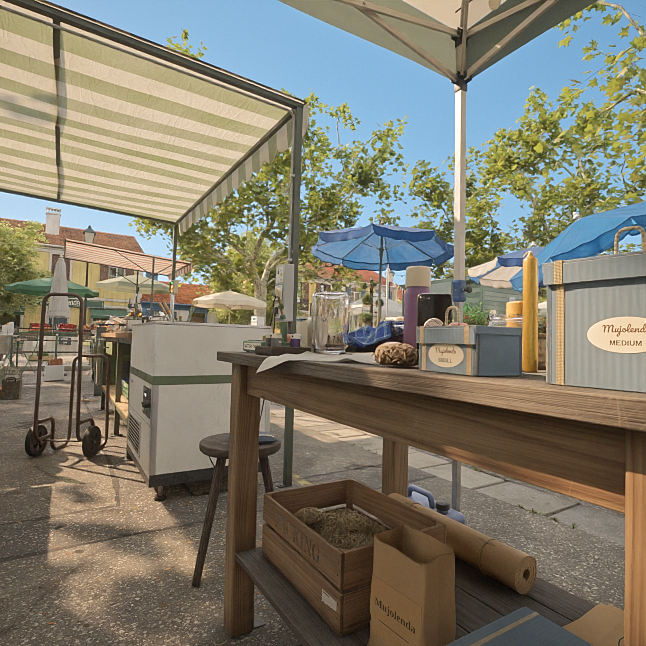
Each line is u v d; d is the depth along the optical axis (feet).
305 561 3.293
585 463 1.448
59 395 19.214
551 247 14.237
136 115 9.052
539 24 4.933
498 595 3.388
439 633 2.527
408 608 2.521
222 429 7.664
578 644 2.246
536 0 4.882
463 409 1.898
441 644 2.536
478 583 3.555
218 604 4.452
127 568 5.089
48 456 9.634
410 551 2.932
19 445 10.491
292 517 3.475
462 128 5.750
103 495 7.397
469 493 8.000
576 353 1.429
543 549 5.841
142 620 4.157
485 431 1.795
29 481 7.967
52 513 6.580
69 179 12.989
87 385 23.294
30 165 12.066
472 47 5.778
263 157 10.395
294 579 3.400
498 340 1.834
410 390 1.910
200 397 7.476
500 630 2.347
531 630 2.354
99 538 5.821
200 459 7.448
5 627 3.977
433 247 19.960
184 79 7.895
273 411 16.631
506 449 1.707
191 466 7.365
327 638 2.846
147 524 6.309
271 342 3.478
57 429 12.385
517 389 1.465
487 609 3.201
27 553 5.346
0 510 6.618
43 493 7.392
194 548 5.632
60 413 14.886
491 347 1.813
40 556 5.290
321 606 3.048
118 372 11.912
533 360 2.167
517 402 1.462
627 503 1.268
